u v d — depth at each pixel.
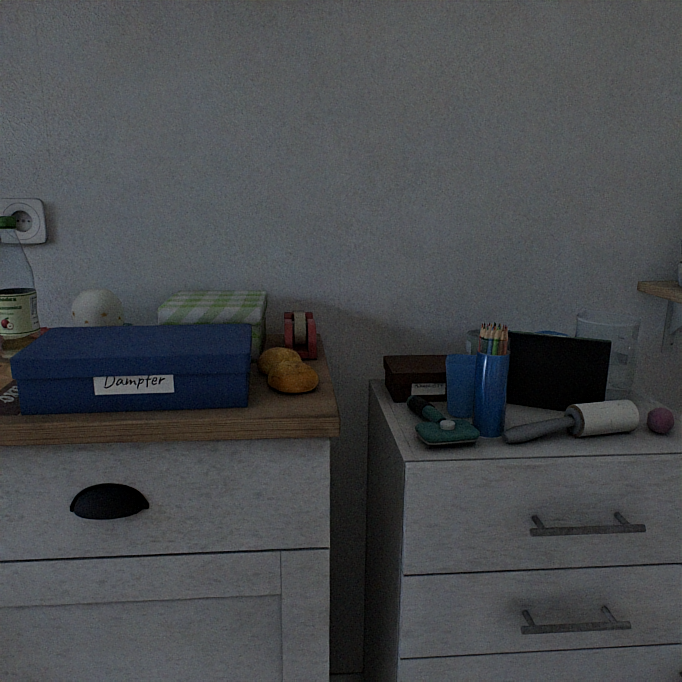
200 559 0.860
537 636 0.971
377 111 1.132
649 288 1.215
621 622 0.929
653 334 1.288
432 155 1.160
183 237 1.163
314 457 0.834
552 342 1.070
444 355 1.221
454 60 1.120
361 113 1.131
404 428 1.013
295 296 1.208
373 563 1.236
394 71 1.117
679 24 1.135
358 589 1.389
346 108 1.127
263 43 1.088
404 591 0.931
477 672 0.980
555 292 1.248
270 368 0.944
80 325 1.050
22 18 1.049
